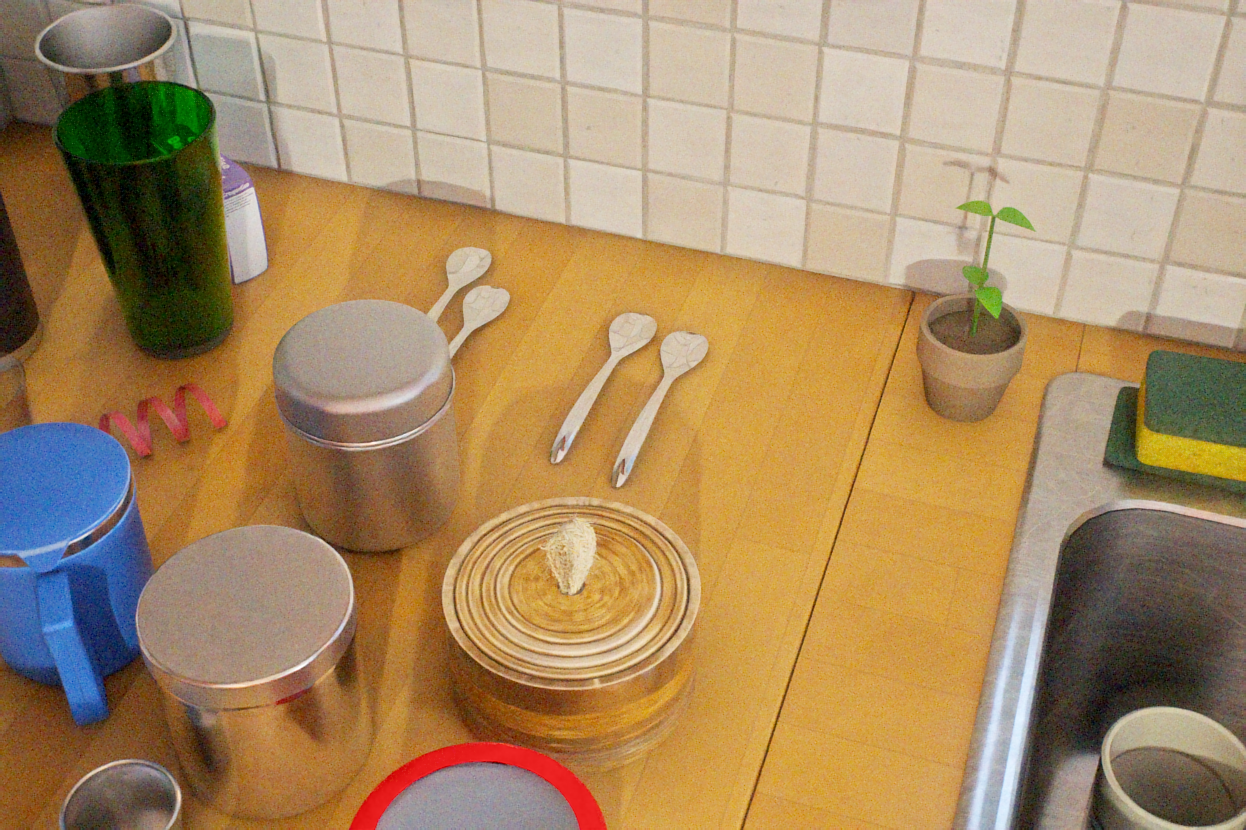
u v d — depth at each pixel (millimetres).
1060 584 866
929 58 911
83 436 766
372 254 1048
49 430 769
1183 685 938
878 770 743
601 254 1047
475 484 886
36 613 740
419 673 787
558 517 775
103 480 743
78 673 725
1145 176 912
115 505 732
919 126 938
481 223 1074
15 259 937
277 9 1033
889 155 957
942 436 914
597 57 978
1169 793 925
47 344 980
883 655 794
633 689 708
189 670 663
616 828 720
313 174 1114
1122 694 957
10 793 735
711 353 971
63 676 724
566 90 1002
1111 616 920
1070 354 969
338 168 1102
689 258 1044
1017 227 960
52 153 1141
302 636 676
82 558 727
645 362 965
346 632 686
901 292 1016
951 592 825
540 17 973
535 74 1001
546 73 997
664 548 760
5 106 1159
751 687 779
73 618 697
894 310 1002
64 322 996
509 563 751
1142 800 935
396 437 788
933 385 912
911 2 891
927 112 930
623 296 1014
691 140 995
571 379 953
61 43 1039
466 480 889
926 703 772
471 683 726
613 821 723
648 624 725
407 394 779
